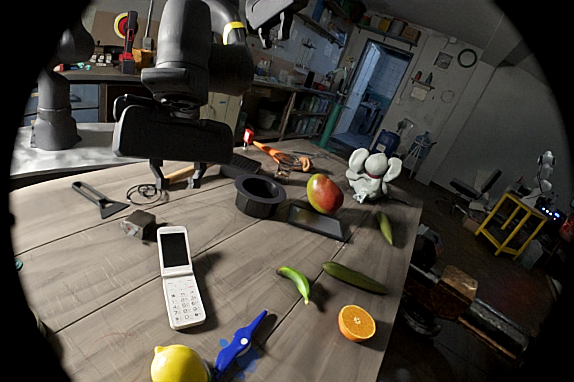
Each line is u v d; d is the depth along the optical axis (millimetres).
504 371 1388
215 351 353
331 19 3876
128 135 322
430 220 3239
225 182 778
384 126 4985
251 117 3639
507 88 3702
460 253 2704
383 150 4711
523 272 2884
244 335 377
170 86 328
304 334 428
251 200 643
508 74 3627
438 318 1531
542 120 3521
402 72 7136
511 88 3667
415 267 1529
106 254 421
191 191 676
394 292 601
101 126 967
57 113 675
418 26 4139
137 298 377
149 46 1878
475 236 3342
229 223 616
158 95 369
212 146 432
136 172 662
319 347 415
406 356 1327
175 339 347
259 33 518
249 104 3453
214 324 389
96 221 472
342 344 434
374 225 870
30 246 362
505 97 3761
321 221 748
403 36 4108
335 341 435
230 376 330
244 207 660
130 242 463
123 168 656
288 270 516
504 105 3806
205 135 422
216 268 486
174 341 344
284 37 458
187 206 617
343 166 1335
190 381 261
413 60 4363
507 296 2239
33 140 703
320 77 4687
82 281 361
